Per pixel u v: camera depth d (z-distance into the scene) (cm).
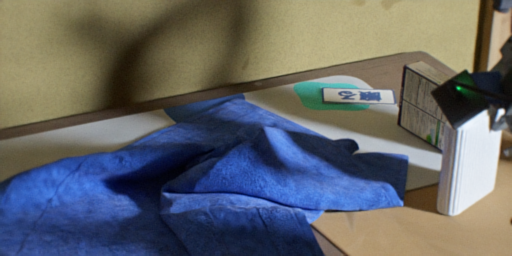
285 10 140.4
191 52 136.9
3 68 126.7
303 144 118.6
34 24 126.3
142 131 127.7
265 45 141.2
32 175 112.4
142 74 135.1
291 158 115.4
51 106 131.4
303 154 117.1
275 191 111.0
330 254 107.6
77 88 132.0
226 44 138.6
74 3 127.4
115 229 109.1
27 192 112.2
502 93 97.6
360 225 112.1
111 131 127.5
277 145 115.1
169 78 137.0
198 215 106.5
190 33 135.7
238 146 110.5
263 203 110.7
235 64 140.4
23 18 125.4
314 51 144.9
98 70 132.3
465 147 110.7
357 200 113.1
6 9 124.0
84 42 130.0
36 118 131.2
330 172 116.1
